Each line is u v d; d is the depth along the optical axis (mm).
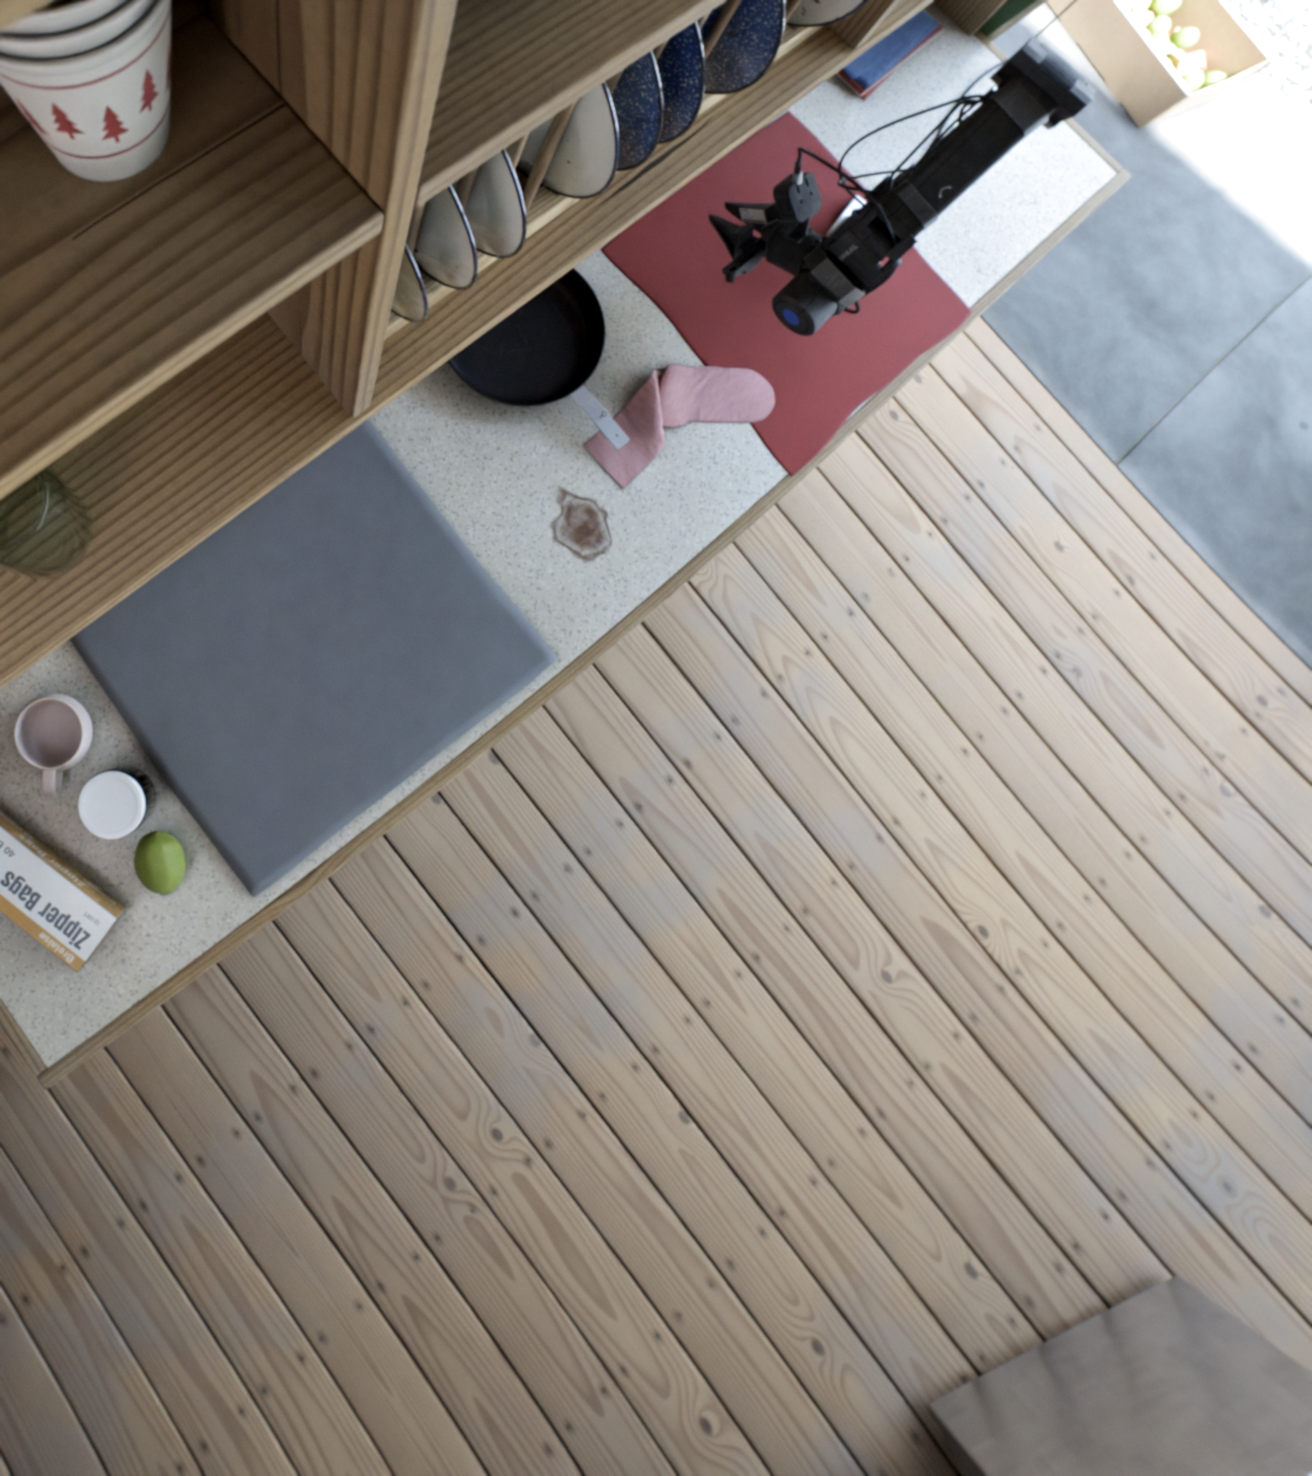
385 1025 1850
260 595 1171
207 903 1081
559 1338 1697
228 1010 1855
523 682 1142
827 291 1036
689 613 2073
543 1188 1767
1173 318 2274
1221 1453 1458
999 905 1907
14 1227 1739
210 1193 1761
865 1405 1673
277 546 1186
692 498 1212
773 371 1257
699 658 2048
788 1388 1678
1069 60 2480
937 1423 1668
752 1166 1776
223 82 457
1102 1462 1492
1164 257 2320
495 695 1138
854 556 2108
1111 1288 1727
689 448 1229
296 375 776
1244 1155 1788
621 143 709
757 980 2013
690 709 2019
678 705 2021
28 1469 1636
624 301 1282
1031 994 1860
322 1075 1823
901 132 1361
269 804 1104
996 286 1296
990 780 1976
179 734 1124
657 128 664
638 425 1227
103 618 1158
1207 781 1975
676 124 715
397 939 1895
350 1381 1675
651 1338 1697
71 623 723
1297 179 2388
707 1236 1743
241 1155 1780
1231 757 1990
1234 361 2245
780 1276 1725
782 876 1926
